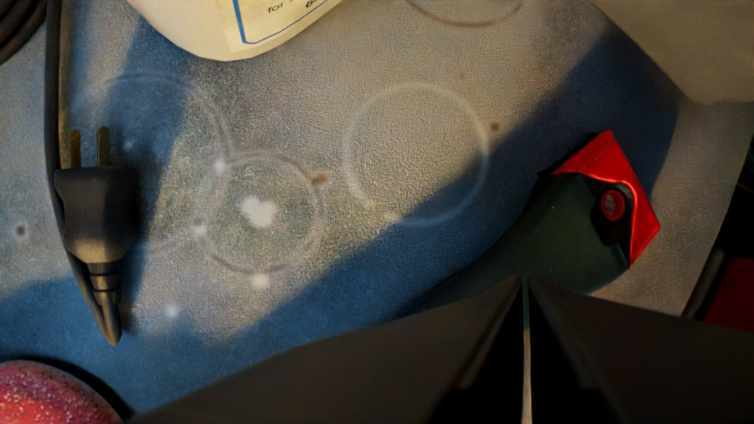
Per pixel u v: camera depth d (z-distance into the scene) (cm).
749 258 28.8
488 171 20.3
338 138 18.9
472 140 20.2
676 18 18.3
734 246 40.3
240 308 17.8
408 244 19.4
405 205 19.4
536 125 21.0
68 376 15.3
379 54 19.4
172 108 17.5
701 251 23.3
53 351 15.9
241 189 18.0
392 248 19.2
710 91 21.1
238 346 17.7
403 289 19.3
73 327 16.2
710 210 23.6
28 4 15.1
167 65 17.4
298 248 18.4
